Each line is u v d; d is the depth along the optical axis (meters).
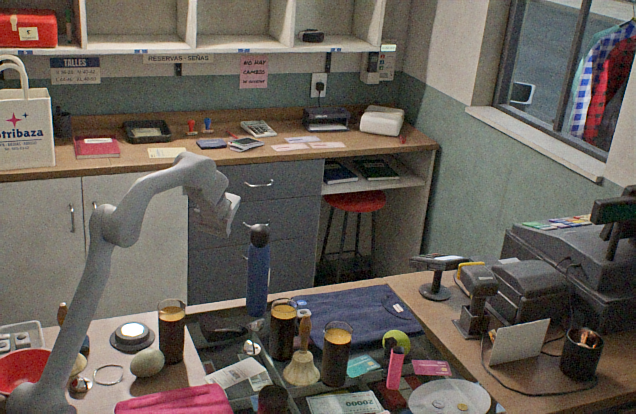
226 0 2.998
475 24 2.904
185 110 3.136
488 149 2.901
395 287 1.969
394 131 3.205
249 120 3.257
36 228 2.629
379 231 3.778
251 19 3.074
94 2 2.797
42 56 2.812
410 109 3.441
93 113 2.983
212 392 1.475
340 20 3.239
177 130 3.067
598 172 2.372
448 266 1.830
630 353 1.770
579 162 2.448
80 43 2.645
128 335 1.626
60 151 2.735
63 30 2.795
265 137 3.079
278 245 3.084
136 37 2.858
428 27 3.228
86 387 1.476
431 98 3.260
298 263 3.167
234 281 3.072
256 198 2.944
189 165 1.402
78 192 2.635
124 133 2.978
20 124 2.488
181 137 2.991
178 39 2.889
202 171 1.412
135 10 2.870
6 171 2.520
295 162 2.946
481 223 2.992
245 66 3.157
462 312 1.799
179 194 2.799
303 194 3.026
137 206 1.270
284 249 3.105
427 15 3.227
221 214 1.588
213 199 1.478
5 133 2.479
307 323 1.521
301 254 3.153
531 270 1.846
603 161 2.475
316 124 3.257
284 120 3.318
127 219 1.252
